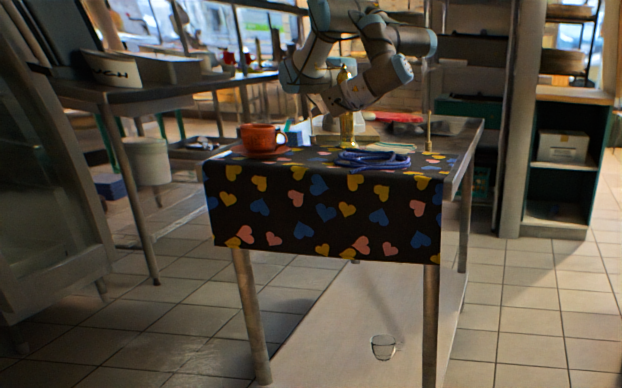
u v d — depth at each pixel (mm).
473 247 3558
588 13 3737
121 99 2310
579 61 3858
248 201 1309
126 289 2712
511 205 3610
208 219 3719
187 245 3278
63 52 2335
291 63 1485
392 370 1805
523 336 2531
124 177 2448
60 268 2176
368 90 1246
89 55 2336
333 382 1723
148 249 2652
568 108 3818
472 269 3221
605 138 3362
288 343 1917
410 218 1301
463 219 2428
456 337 2486
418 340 1993
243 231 1354
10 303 1983
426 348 1560
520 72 3164
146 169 3380
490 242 3656
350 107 1269
